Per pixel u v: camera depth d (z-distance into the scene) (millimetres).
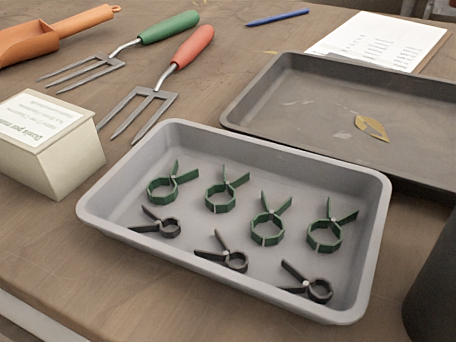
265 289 241
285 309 268
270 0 745
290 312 266
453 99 445
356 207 333
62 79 515
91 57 562
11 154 334
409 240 310
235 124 418
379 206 292
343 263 291
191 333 256
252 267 290
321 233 313
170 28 606
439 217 328
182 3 742
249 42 601
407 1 1851
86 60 557
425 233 315
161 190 354
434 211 333
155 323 262
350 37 593
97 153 371
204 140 378
